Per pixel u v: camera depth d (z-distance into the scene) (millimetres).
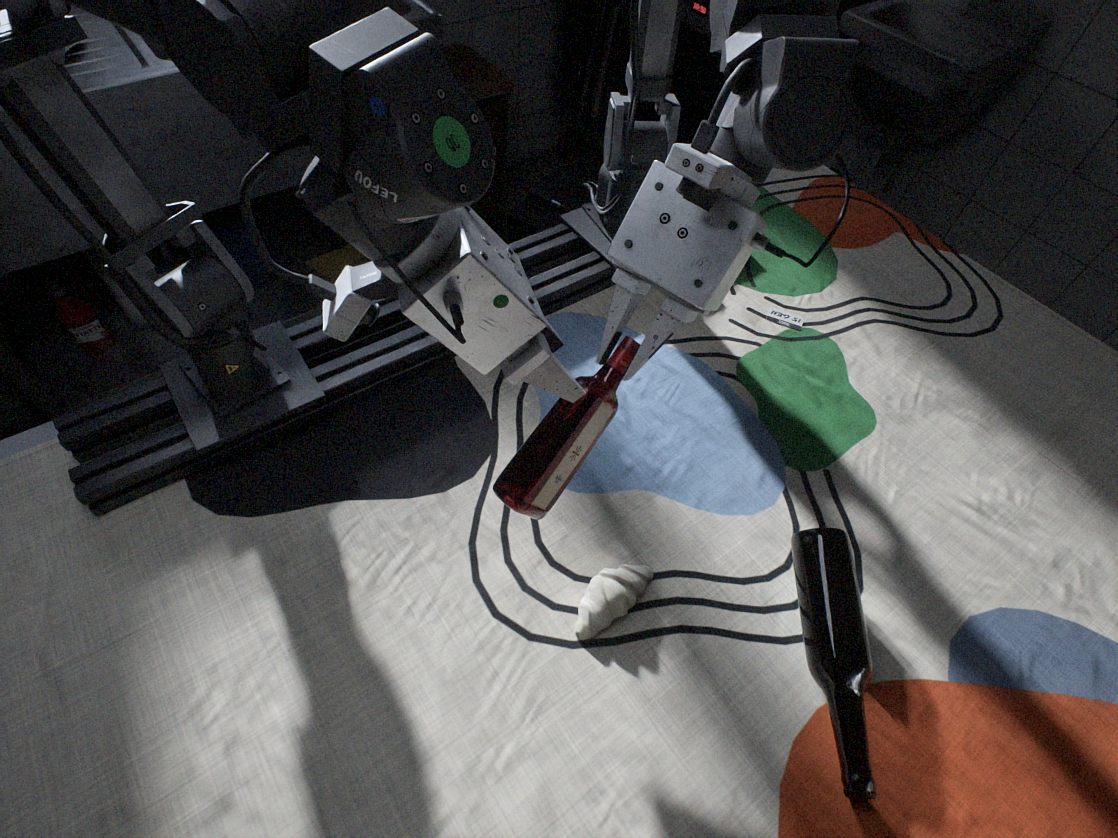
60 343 1672
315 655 563
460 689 554
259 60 283
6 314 1807
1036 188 1878
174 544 617
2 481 645
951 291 938
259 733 523
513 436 723
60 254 1296
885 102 1846
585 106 2603
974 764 546
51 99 460
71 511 630
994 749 555
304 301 1829
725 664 583
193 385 678
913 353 852
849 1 1840
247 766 508
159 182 1318
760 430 753
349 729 529
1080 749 560
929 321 894
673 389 783
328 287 399
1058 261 1918
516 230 1840
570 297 849
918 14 1819
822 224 1019
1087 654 613
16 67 440
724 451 731
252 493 656
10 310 1731
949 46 1790
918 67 1652
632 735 542
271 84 295
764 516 682
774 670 583
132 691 535
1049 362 859
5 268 1253
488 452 707
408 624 586
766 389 794
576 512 669
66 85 466
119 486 617
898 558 662
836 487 711
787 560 652
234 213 1859
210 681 544
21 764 498
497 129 2053
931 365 840
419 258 365
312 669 556
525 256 856
